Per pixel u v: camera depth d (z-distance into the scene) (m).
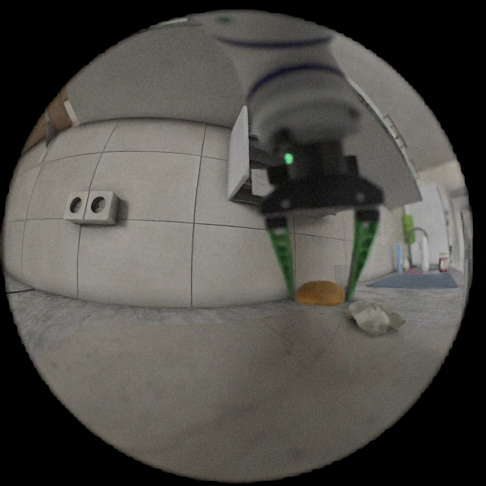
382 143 0.330
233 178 0.329
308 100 0.062
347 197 0.109
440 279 0.247
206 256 0.348
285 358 0.129
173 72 0.191
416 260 0.997
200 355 0.135
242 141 0.280
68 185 0.229
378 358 0.086
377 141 0.333
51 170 0.195
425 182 1.174
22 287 0.108
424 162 0.981
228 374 0.107
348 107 0.061
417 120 0.462
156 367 0.102
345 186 0.105
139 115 0.301
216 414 0.061
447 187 0.696
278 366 0.116
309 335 0.175
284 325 0.219
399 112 0.574
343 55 0.327
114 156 0.283
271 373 0.107
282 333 0.191
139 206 0.304
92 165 0.258
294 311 0.287
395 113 0.625
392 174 0.478
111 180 0.280
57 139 0.189
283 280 0.413
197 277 0.335
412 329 0.101
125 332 0.153
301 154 0.102
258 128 0.110
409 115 0.501
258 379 0.099
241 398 0.077
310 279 0.449
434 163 0.819
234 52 0.054
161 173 0.327
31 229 0.165
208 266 0.347
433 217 0.759
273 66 0.056
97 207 0.244
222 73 0.214
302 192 0.124
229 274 0.362
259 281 0.387
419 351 0.057
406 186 0.521
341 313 0.239
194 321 0.241
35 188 0.166
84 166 0.248
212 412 0.062
